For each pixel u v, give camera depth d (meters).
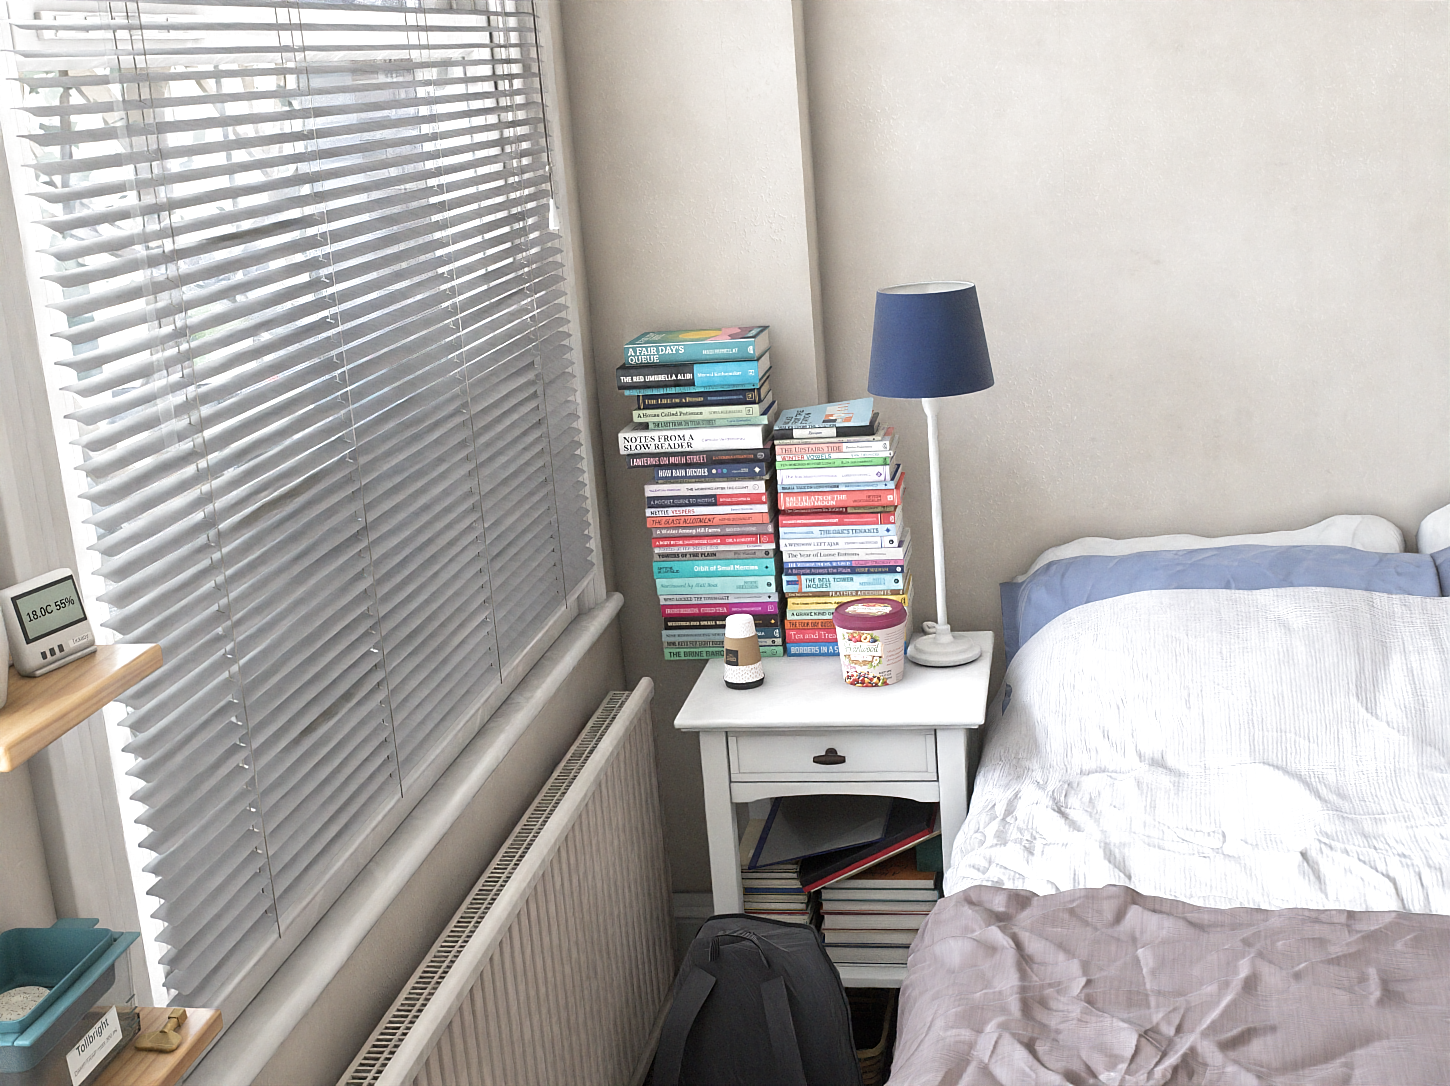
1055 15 2.955
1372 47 2.884
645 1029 2.889
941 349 2.711
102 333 1.466
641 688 2.930
